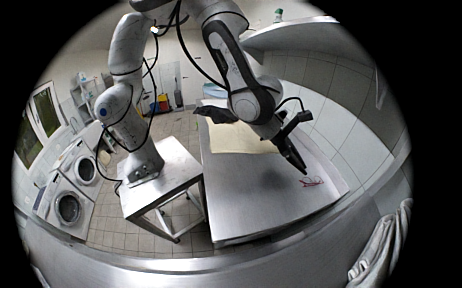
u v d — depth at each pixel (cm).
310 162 42.9
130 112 23.8
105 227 97.1
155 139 207.6
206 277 8.5
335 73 15.6
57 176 47.8
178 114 289.0
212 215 28.8
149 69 22.9
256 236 85.0
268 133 29.4
